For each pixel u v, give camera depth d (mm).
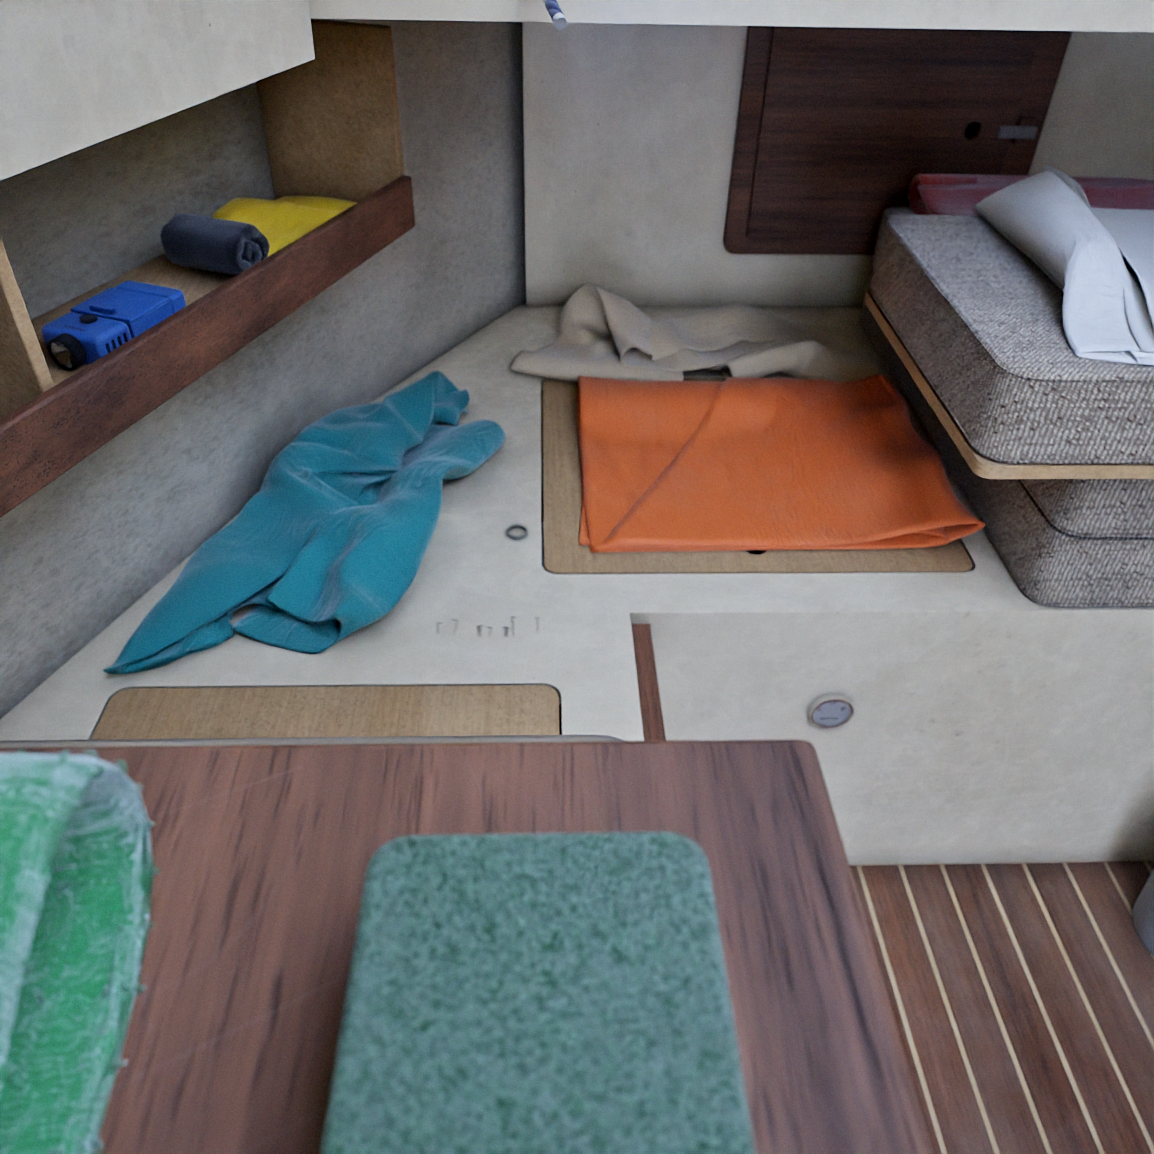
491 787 234
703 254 1693
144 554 1096
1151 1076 1191
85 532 1005
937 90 1509
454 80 1394
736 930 206
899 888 1390
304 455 1204
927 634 1125
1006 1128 1141
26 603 956
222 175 1064
